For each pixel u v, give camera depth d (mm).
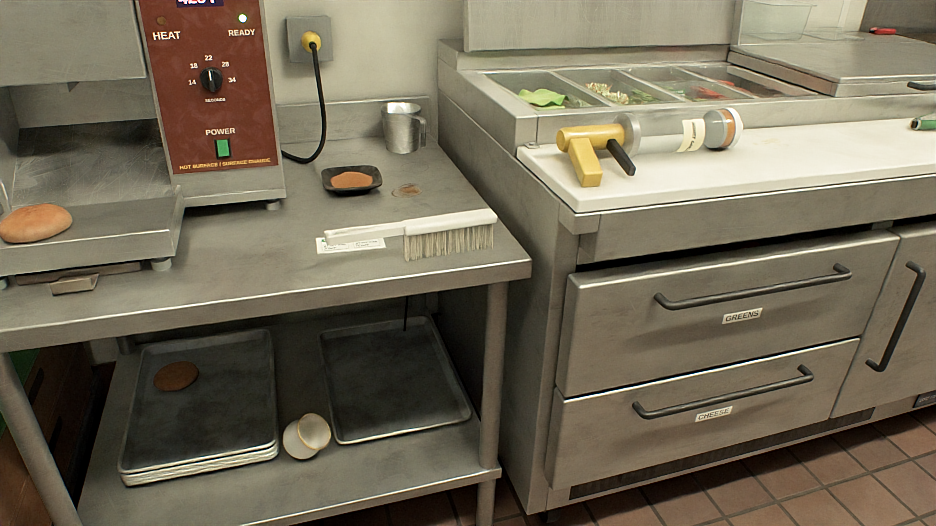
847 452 1730
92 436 1712
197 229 1169
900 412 1683
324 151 1563
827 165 1130
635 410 1216
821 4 1920
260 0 1053
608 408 1210
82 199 1121
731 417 1351
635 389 1208
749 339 1243
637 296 1092
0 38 949
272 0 1459
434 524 1501
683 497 1587
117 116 1207
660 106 1242
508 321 1335
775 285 1134
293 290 990
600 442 1253
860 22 1998
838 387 1429
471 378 1693
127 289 979
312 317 1901
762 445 1539
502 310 1172
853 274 1249
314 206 1272
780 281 1189
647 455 1322
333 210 1257
